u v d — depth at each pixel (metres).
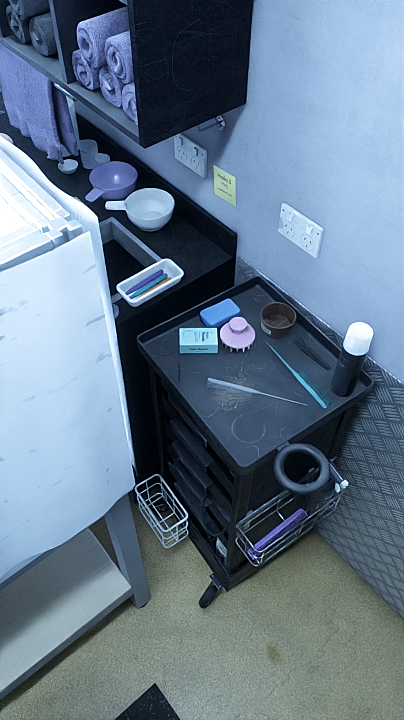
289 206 1.221
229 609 1.804
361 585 1.849
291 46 1.009
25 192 0.722
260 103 1.139
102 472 1.029
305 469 1.430
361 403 1.378
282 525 1.470
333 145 1.048
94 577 1.632
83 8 1.104
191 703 1.648
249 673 1.695
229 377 1.282
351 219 1.105
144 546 1.926
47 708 1.640
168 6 0.918
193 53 1.004
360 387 1.266
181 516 1.780
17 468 0.868
